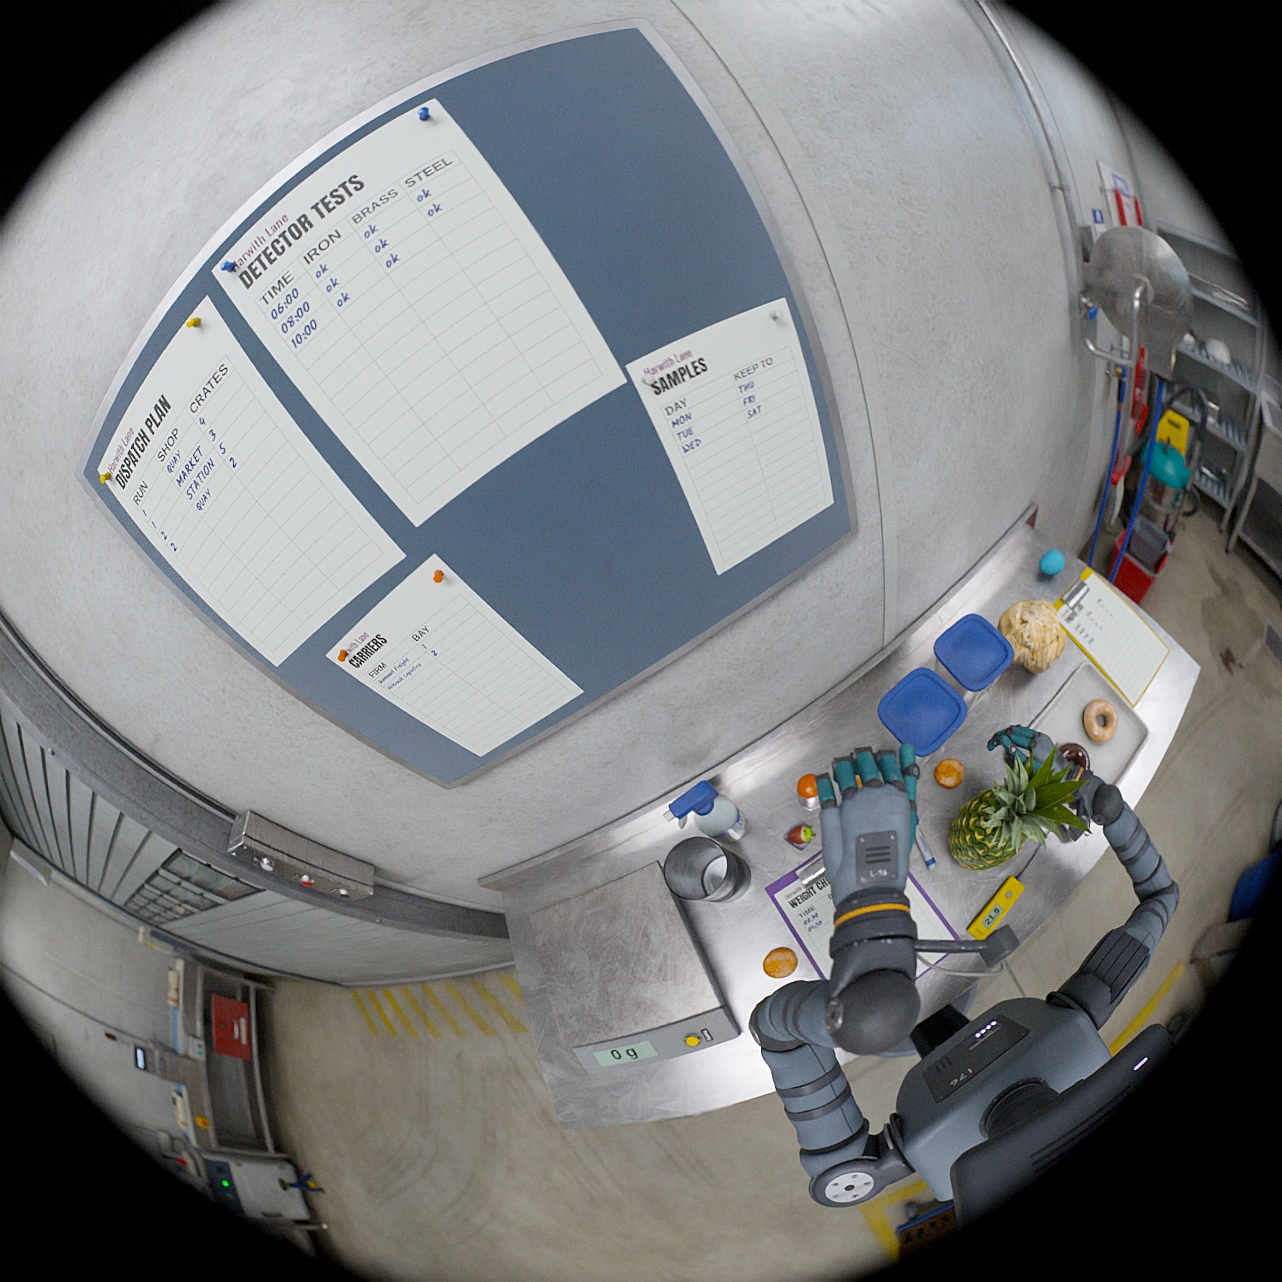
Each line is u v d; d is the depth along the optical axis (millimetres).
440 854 682
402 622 359
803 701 707
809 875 563
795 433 363
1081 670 443
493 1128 729
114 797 275
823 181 224
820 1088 174
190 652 313
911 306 323
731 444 353
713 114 164
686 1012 445
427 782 540
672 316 275
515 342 258
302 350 207
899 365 368
